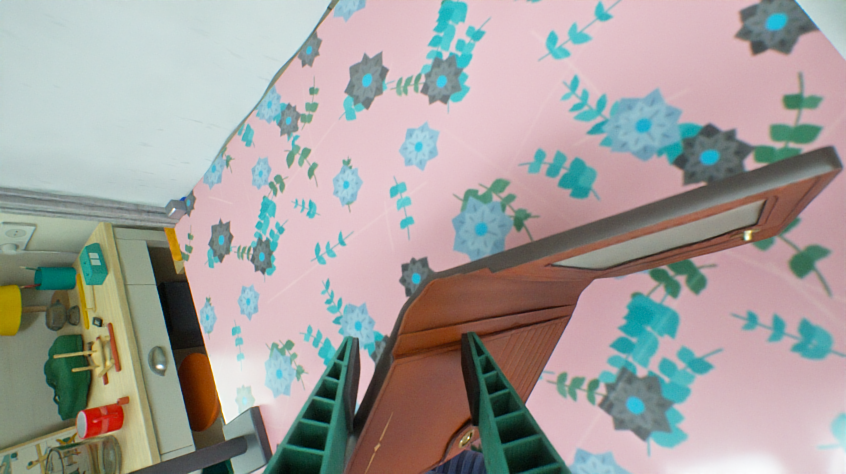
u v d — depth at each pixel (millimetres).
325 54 447
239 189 524
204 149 541
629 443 269
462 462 314
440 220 357
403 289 375
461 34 354
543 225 307
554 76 307
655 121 269
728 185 90
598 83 290
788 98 234
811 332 224
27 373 1603
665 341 261
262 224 494
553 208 303
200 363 1587
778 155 235
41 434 1539
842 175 220
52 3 347
